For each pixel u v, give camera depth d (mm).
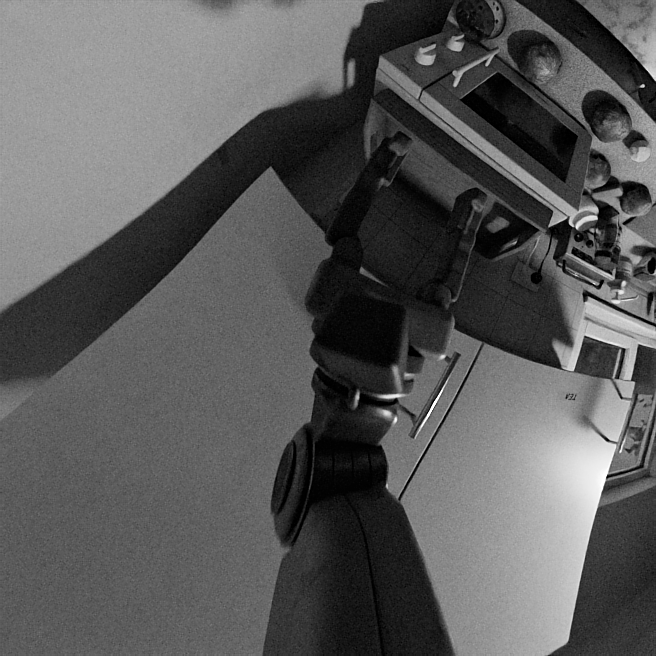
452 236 167
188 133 106
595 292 820
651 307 921
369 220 557
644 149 499
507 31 493
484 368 267
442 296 124
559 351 595
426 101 354
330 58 412
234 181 249
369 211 571
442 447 133
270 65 251
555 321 664
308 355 138
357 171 610
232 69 164
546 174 388
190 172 120
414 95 357
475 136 360
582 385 305
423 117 370
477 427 183
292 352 125
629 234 745
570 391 288
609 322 856
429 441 134
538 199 392
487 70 474
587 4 371
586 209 637
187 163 112
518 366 292
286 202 243
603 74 474
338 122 598
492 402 227
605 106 484
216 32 104
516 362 296
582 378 316
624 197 615
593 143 588
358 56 505
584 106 537
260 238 184
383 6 457
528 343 573
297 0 227
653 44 366
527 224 435
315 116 476
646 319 857
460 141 377
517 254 756
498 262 703
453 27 530
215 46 112
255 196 206
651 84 981
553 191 374
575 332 668
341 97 544
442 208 533
